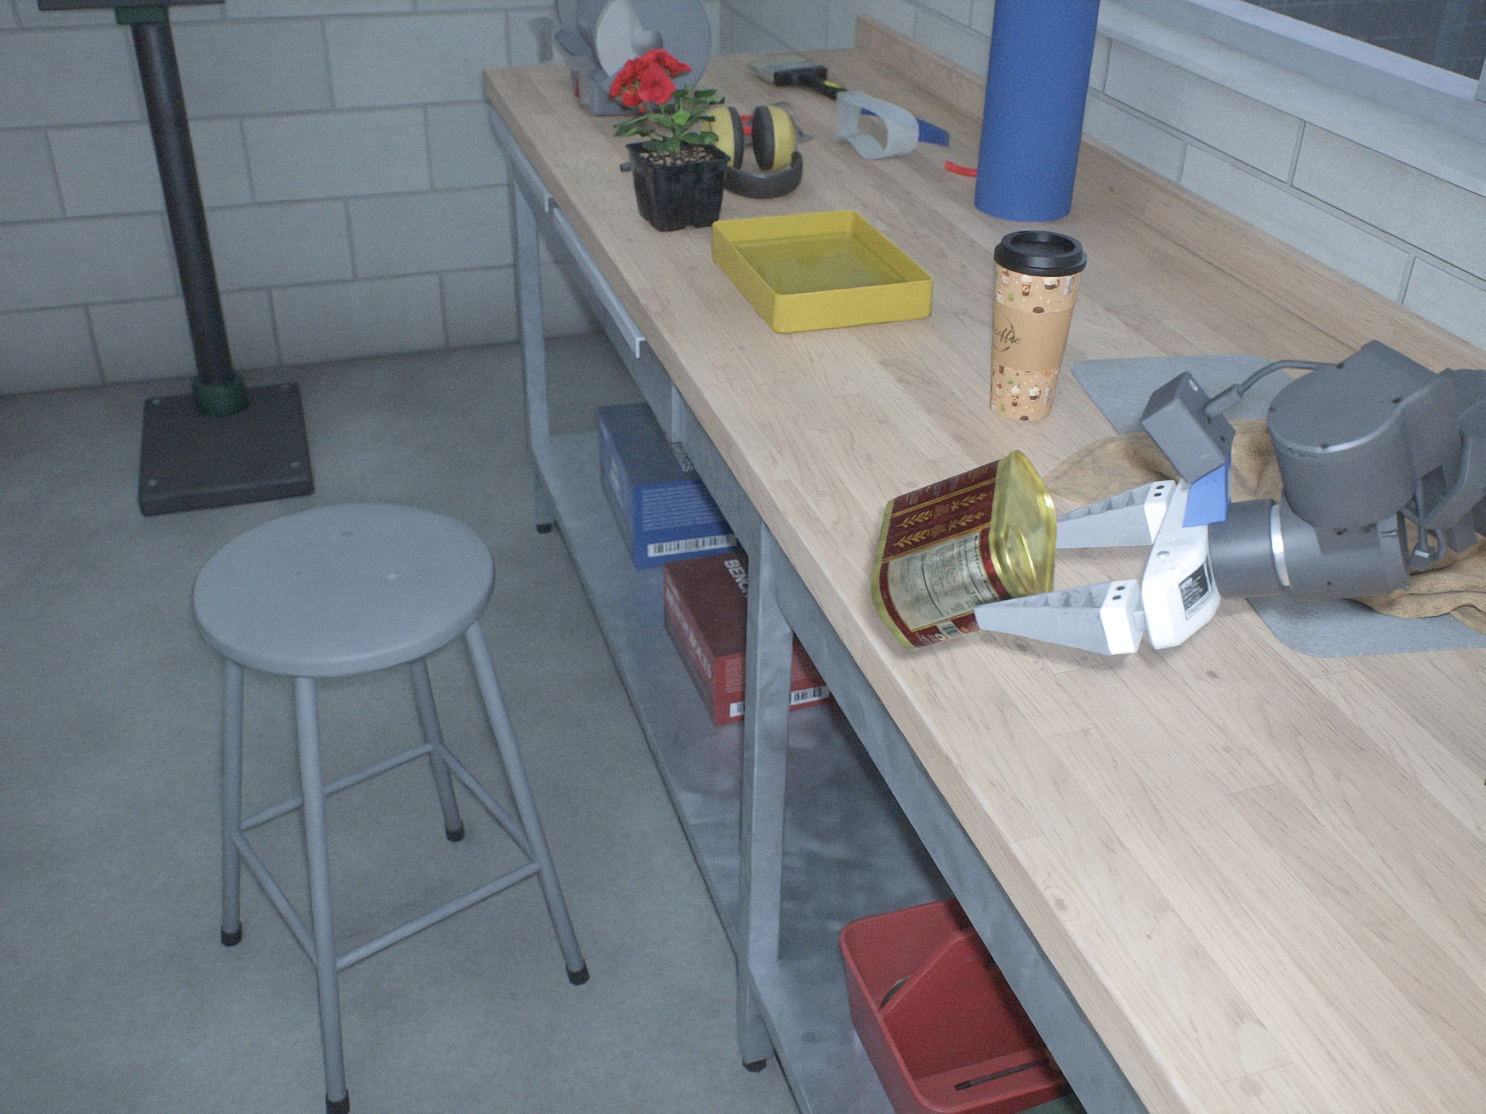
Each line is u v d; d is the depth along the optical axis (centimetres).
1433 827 87.9
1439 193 138.1
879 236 164.6
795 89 236.8
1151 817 88.1
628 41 207.7
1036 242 130.5
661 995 189.5
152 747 230.2
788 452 127.9
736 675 202.5
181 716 237.0
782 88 237.2
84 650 252.0
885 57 250.8
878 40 252.5
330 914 162.7
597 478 267.4
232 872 188.0
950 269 167.5
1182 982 77.1
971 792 90.4
